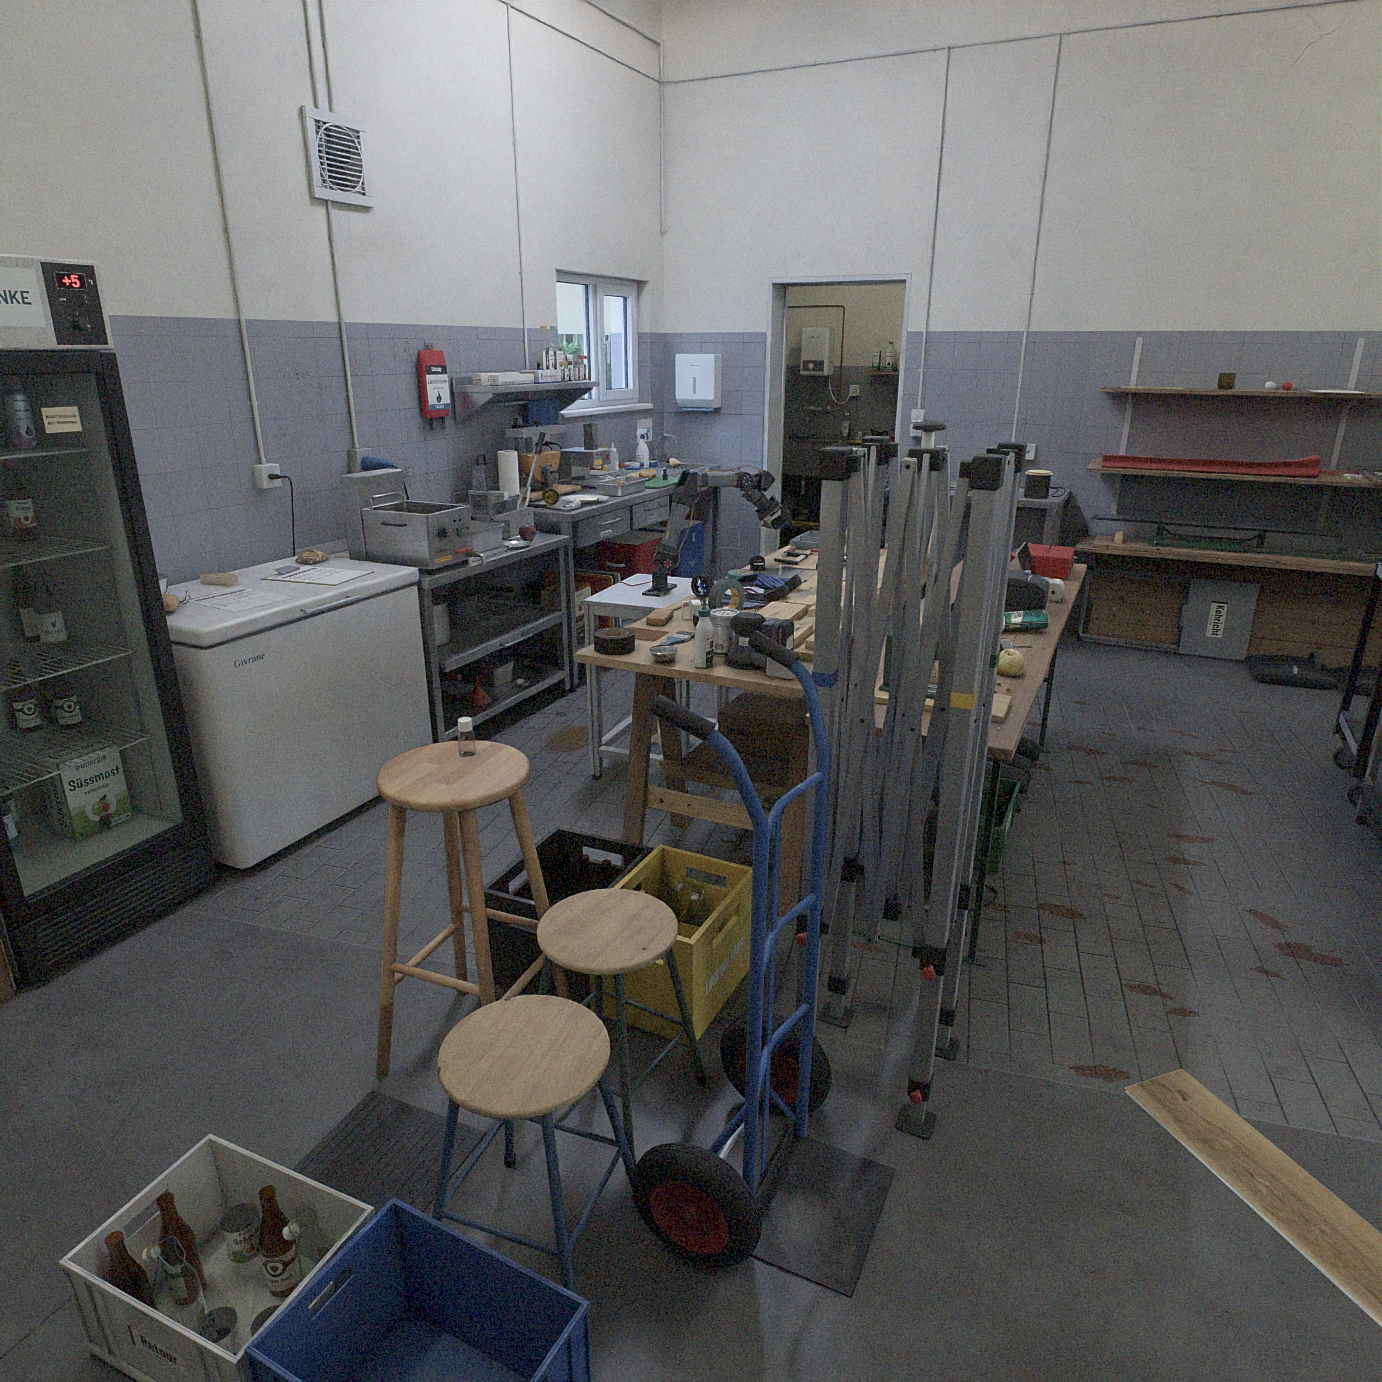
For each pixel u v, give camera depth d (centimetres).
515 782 199.5
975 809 207.1
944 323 559.8
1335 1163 198.4
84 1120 209.2
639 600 351.6
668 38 577.9
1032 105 506.4
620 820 344.8
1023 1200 190.2
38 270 224.9
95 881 262.0
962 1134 206.4
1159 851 323.6
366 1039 234.7
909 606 174.1
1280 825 341.4
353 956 267.0
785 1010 245.5
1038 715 444.6
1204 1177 195.3
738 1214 166.0
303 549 387.6
